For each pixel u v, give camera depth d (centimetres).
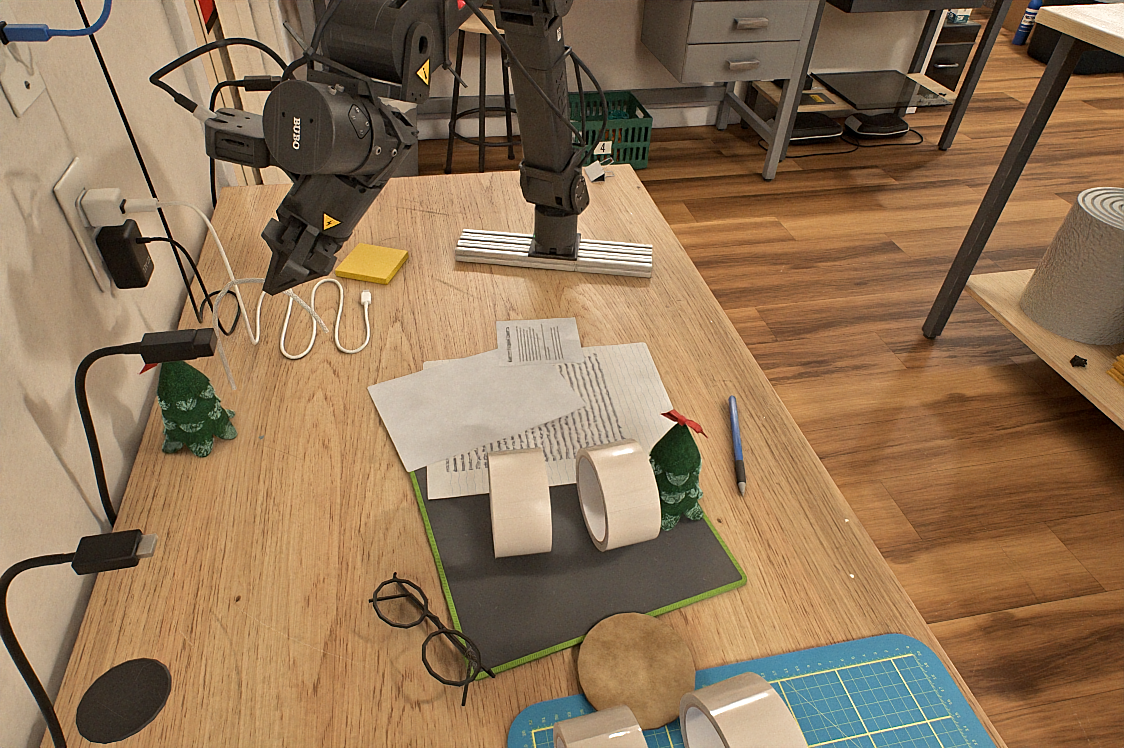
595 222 112.9
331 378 82.8
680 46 253.8
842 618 61.9
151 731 53.0
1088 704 132.8
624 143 287.0
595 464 61.2
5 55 60.3
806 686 56.9
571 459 74.0
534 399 80.4
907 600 63.5
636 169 297.1
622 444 63.7
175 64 54.0
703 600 62.6
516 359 86.2
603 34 299.6
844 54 328.5
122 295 78.0
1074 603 148.6
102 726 53.0
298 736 53.0
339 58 53.9
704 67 253.9
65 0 73.4
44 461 59.4
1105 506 168.6
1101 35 147.2
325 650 58.0
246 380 82.0
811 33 273.0
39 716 55.3
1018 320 189.8
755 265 243.5
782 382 197.7
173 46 106.5
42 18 68.2
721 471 74.1
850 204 279.9
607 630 59.1
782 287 233.8
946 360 207.8
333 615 60.3
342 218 58.5
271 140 50.2
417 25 52.2
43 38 60.5
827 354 207.9
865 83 321.4
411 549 65.5
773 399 82.8
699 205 275.0
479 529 66.9
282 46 201.9
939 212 277.2
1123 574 154.5
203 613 60.1
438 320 91.9
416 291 96.7
